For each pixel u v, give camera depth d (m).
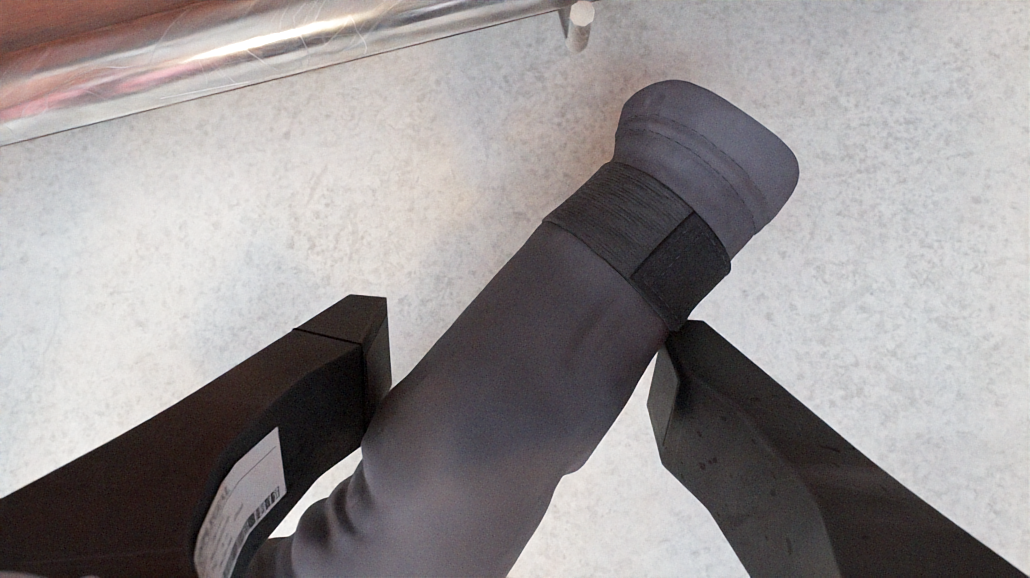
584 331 0.108
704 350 0.111
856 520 0.075
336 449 0.110
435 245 0.198
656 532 0.177
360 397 0.111
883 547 0.071
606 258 0.107
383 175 0.204
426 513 0.103
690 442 0.107
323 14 0.134
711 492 0.104
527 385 0.105
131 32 0.139
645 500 0.179
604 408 0.111
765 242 0.185
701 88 0.110
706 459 0.104
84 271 0.214
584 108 0.198
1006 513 0.166
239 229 0.209
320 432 0.105
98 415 0.206
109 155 0.219
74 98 0.144
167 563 0.064
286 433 0.095
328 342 0.106
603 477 0.182
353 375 0.107
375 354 0.116
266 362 0.099
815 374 0.178
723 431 0.099
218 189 0.212
